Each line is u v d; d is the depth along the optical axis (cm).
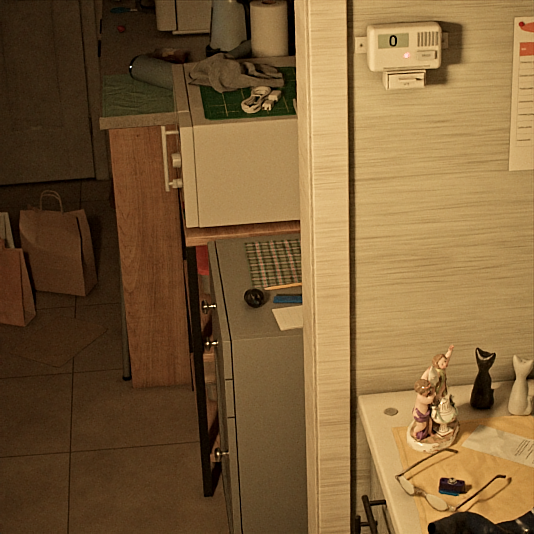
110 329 455.3
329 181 228.0
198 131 323.6
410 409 244.3
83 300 474.4
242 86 342.5
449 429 234.2
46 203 550.3
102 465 384.6
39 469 383.5
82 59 546.3
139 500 369.3
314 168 226.6
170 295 408.0
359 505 261.8
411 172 230.5
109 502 368.7
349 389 247.5
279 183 332.2
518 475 224.7
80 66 547.6
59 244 471.7
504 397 246.6
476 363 249.8
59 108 556.0
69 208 545.0
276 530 313.2
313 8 213.9
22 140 559.3
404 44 215.5
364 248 236.2
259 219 336.1
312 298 239.5
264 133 325.8
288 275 314.2
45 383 425.5
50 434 399.5
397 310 242.6
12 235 524.1
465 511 206.8
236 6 413.8
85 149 564.4
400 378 249.3
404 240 236.3
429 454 231.3
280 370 293.2
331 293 237.9
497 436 235.2
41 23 537.7
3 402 416.0
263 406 297.0
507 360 250.3
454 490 220.0
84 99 554.2
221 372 307.8
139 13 472.3
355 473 258.1
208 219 334.5
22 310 456.2
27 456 389.4
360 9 216.2
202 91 344.1
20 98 551.2
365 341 244.8
